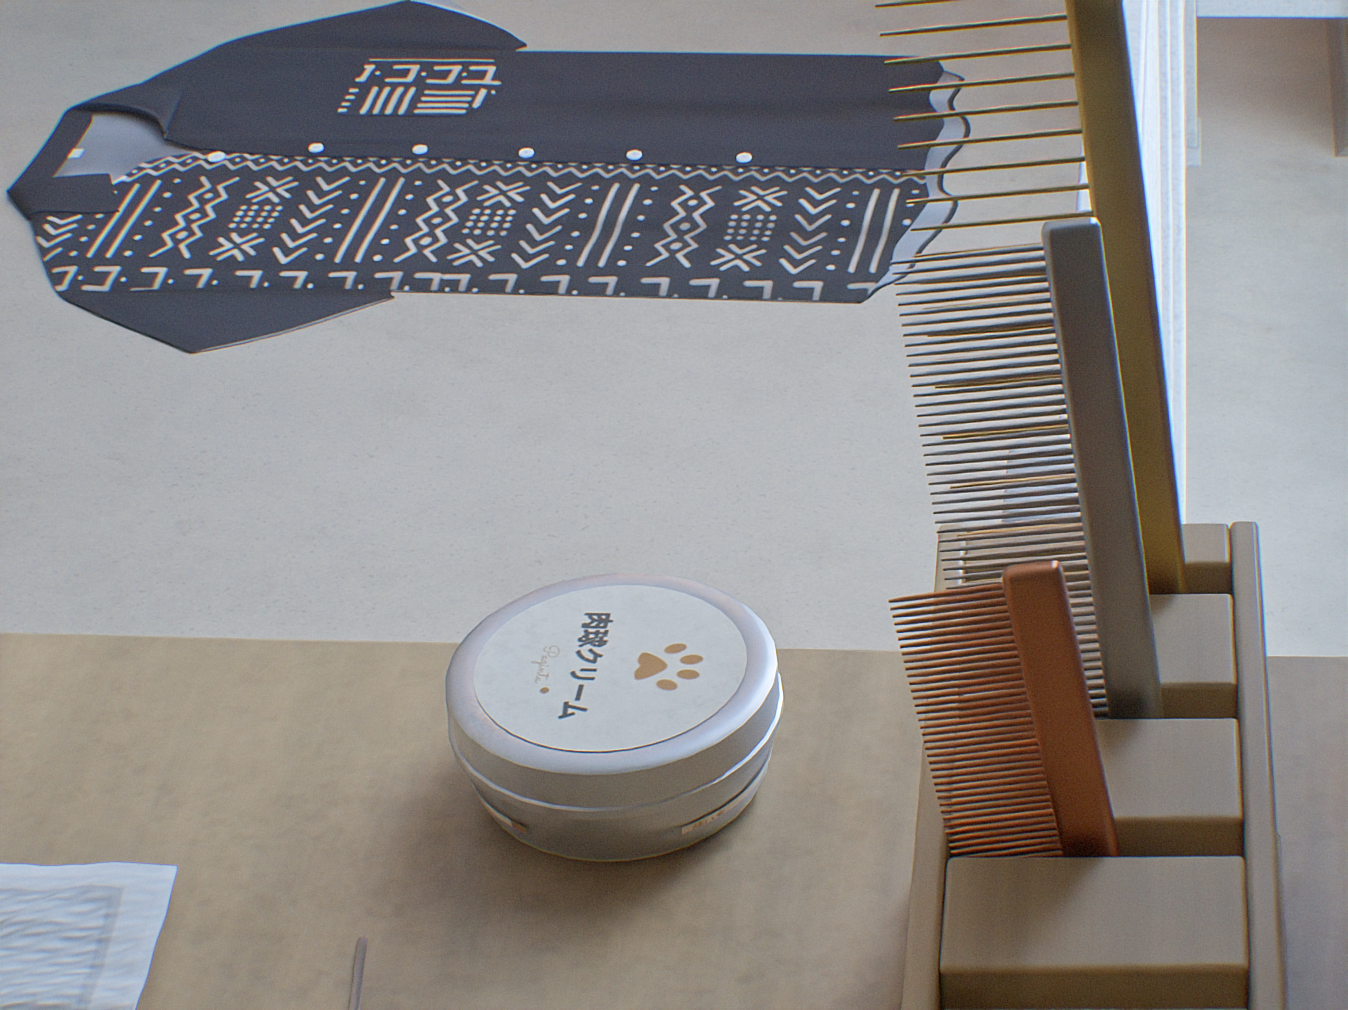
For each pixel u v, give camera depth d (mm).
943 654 480
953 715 486
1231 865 489
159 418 2397
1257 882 484
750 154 2643
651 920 617
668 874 628
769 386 2361
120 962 615
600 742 619
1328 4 2511
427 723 674
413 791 655
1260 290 2415
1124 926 480
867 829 634
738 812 638
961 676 482
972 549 513
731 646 640
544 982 605
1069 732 483
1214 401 2295
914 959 477
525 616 654
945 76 2737
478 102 2759
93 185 2684
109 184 2686
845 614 2124
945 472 506
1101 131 501
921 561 2166
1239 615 540
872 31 2826
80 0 3033
